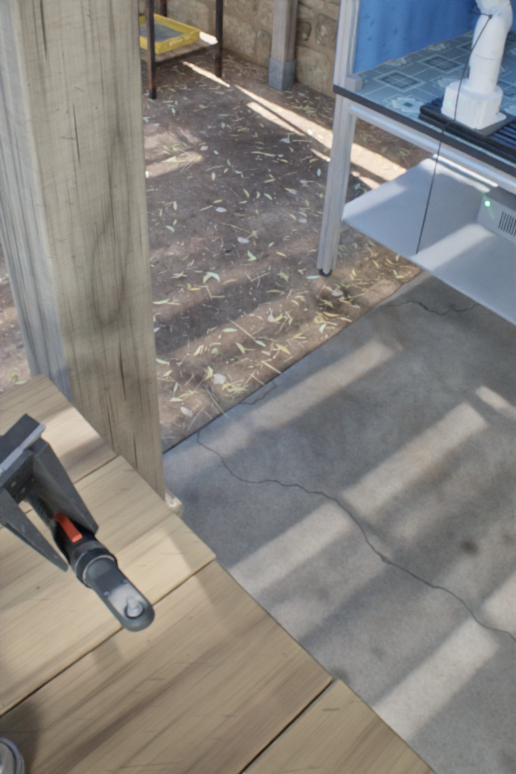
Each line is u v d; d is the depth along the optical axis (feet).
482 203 7.300
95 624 2.170
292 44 11.687
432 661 4.273
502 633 4.414
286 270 7.932
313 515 5.306
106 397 3.905
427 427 6.050
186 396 6.353
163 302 7.432
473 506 5.336
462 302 7.487
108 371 3.814
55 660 2.055
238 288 7.655
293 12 11.347
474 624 4.484
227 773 1.785
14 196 3.203
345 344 6.946
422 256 6.937
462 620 4.515
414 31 7.238
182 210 8.904
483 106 5.503
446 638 4.408
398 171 9.831
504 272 6.729
